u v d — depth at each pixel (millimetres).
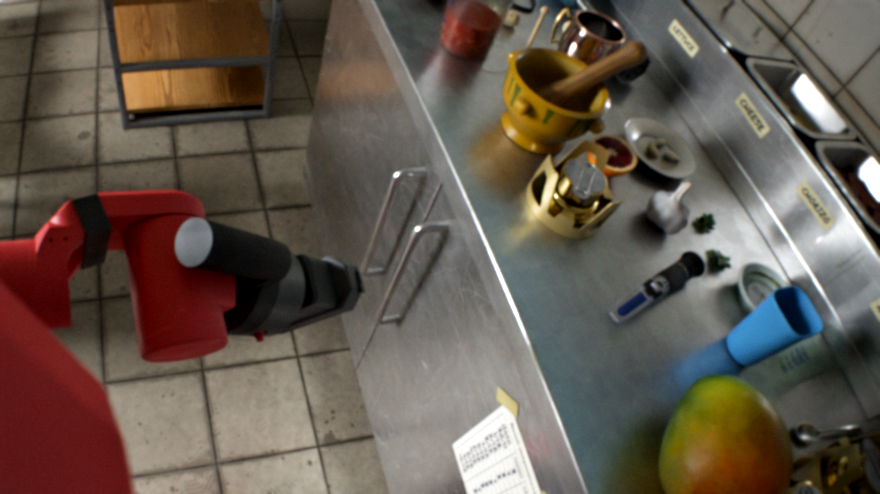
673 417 534
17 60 1987
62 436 69
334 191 1385
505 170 746
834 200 657
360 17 1058
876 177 720
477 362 798
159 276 406
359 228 1236
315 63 2197
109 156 1810
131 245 420
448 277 854
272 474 1387
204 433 1412
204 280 420
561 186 688
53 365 76
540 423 607
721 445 470
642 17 932
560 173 691
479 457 820
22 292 362
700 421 497
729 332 670
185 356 442
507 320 652
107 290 1568
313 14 2373
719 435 476
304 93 2095
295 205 1818
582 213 695
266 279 454
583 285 668
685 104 880
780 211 741
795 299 601
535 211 710
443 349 902
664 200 711
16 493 58
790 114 726
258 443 1421
